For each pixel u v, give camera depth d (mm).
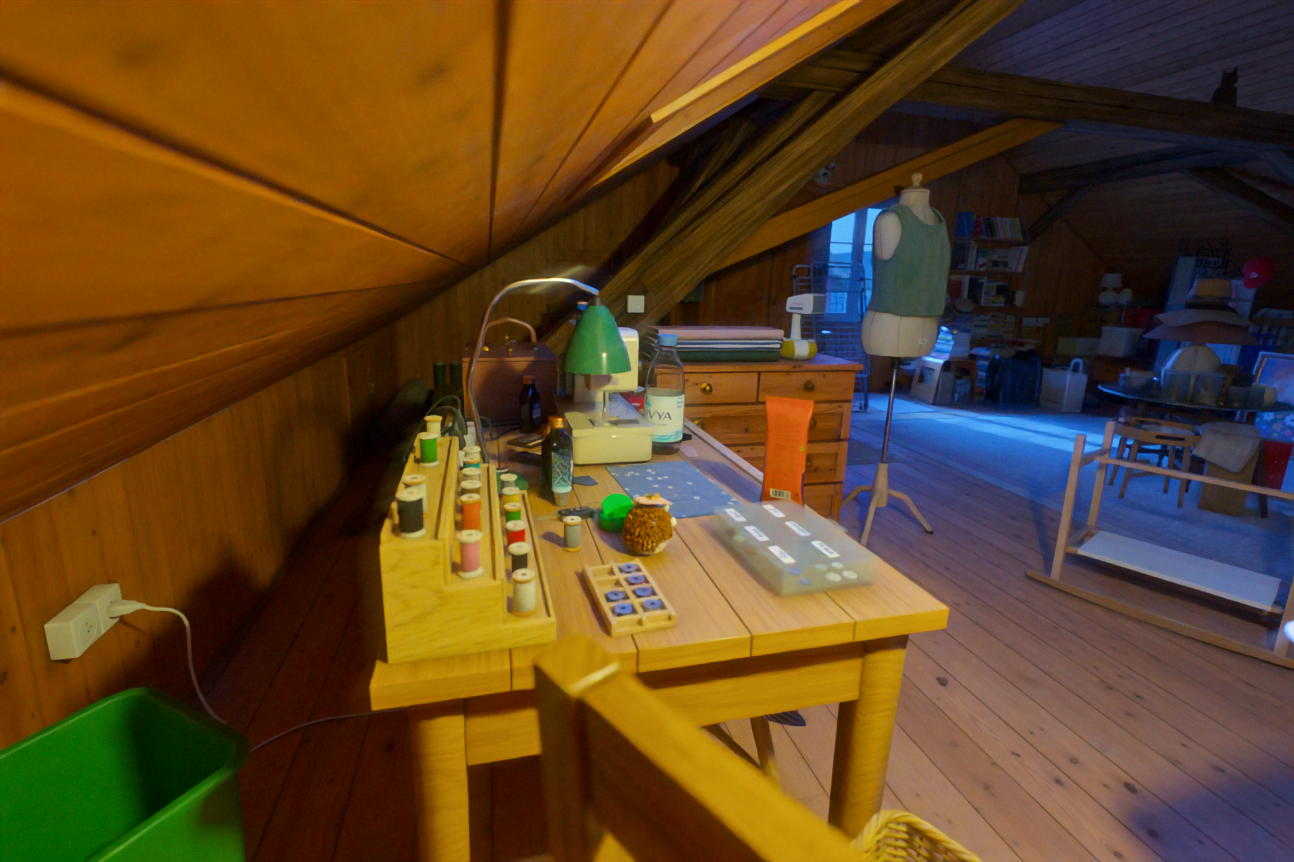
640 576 733
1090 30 4443
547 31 219
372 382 3872
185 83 121
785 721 974
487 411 1533
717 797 188
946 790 1353
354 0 128
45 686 1068
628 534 817
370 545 2480
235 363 708
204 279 270
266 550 2115
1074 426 5012
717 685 699
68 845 834
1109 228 6295
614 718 221
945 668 1786
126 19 96
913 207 2413
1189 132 3209
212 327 399
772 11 504
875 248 2473
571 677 240
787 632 659
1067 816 1295
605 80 369
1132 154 5248
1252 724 1589
